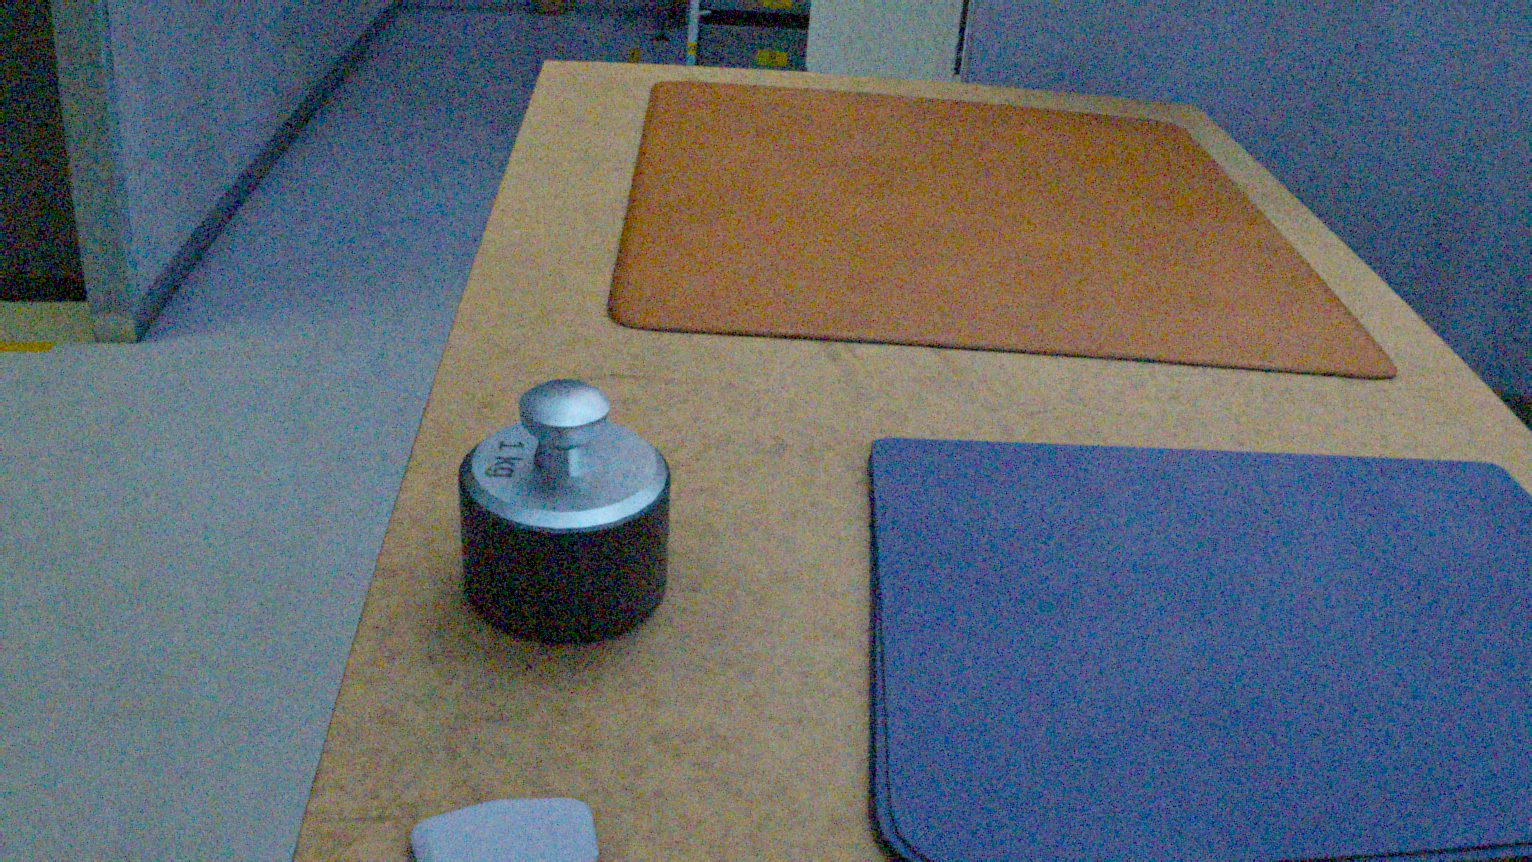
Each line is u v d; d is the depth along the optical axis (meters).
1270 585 0.430
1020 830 0.332
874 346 0.570
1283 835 0.333
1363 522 0.467
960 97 0.911
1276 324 0.623
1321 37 1.025
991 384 0.549
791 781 0.351
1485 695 0.385
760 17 4.126
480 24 5.386
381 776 0.340
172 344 2.853
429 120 4.258
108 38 2.523
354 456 2.516
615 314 0.576
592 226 0.662
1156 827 0.334
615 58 5.015
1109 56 1.025
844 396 0.531
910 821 0.332
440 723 0.359
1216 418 0.539
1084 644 0.398
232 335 2.905
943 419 0.521
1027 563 0.432
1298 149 1.077
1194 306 0.632
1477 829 0.336
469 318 0.567
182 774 1.782
